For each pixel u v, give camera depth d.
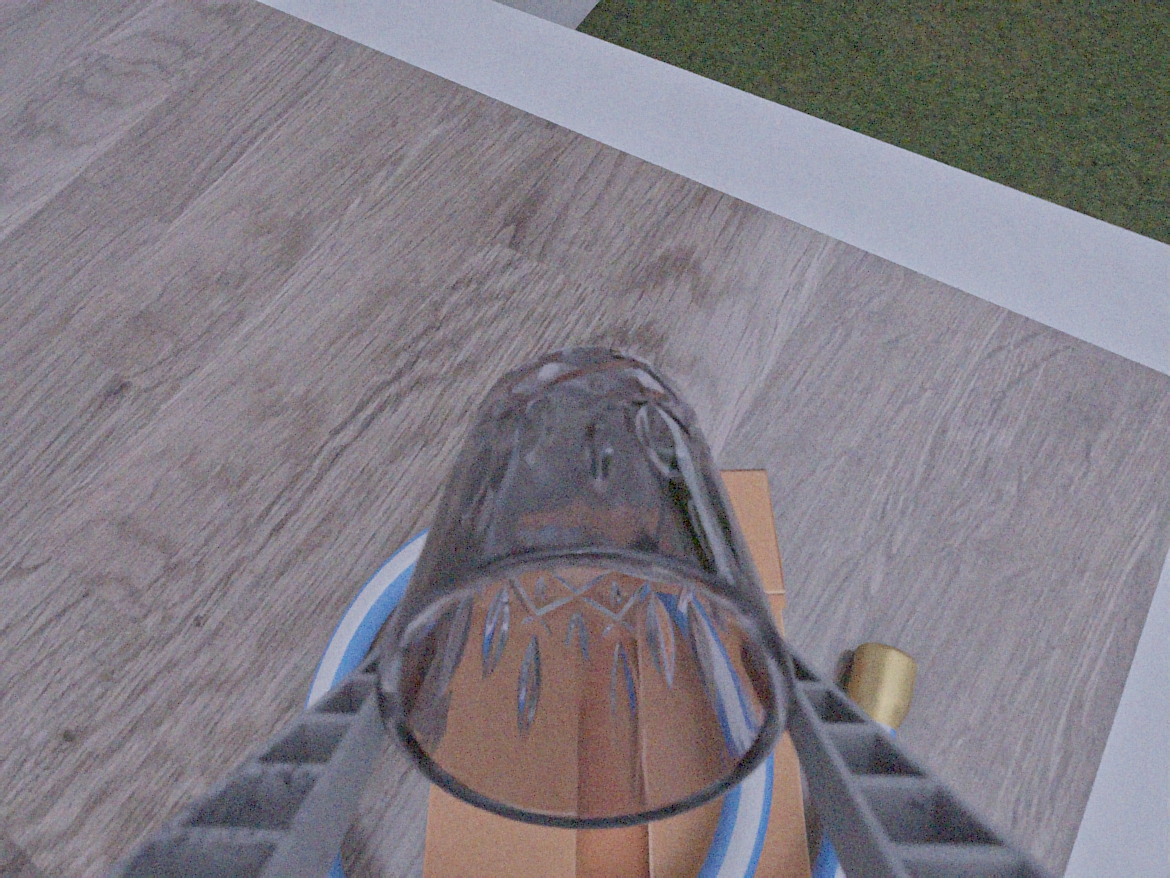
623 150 0.400
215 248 0.392
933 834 0.101
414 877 0.258
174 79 0.455
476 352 0.350
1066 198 1.385
